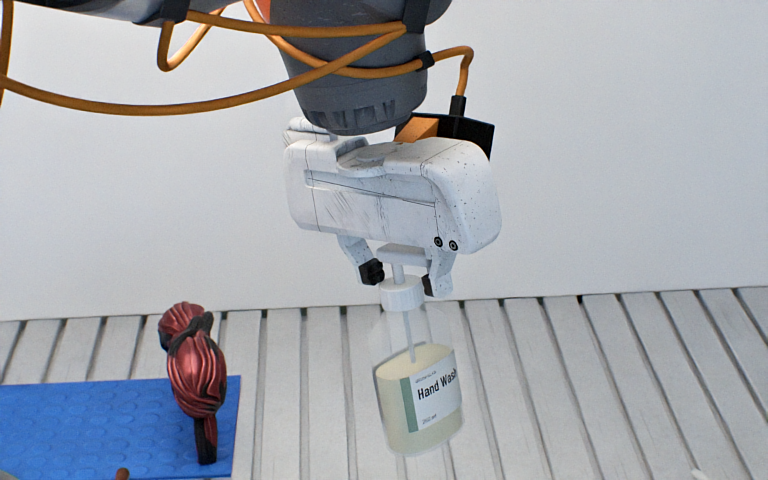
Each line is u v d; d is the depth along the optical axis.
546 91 1.949
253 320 2.015
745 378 1.852
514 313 2.016
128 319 2.027
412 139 1.181
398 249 1.197
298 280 2.032
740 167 2.005
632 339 1.940
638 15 1.917
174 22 0.959
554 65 1.937
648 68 1.945
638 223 2.028
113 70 1.906
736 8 1.921
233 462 1.689
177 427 1.755
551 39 1.923
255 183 1.975
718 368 1.864
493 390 1.826
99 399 1.820
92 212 1.978
